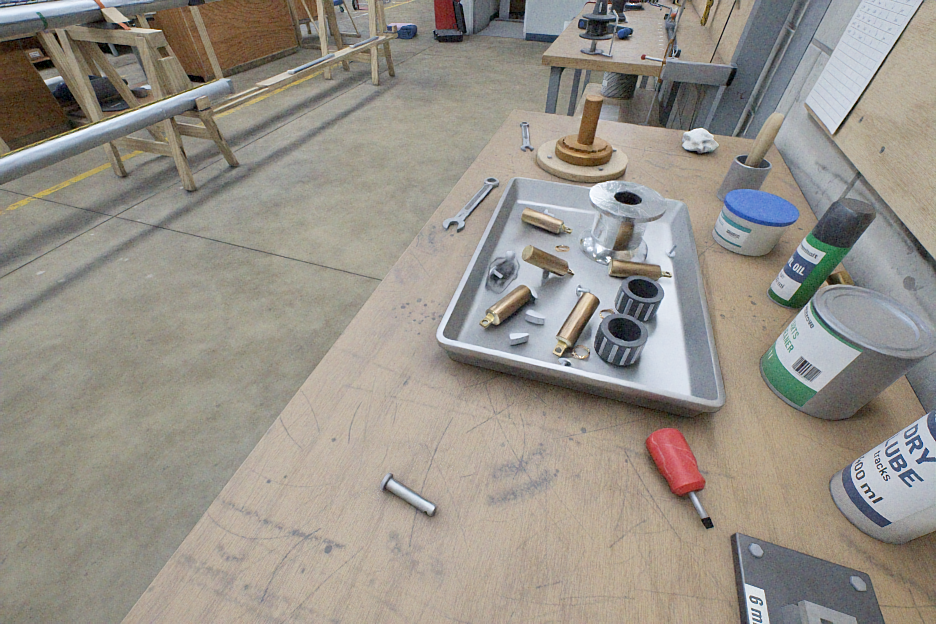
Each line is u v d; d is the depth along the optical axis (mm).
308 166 2875
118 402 1454
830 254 492
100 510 1188
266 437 406
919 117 551
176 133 2381
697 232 694
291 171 2813
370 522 350
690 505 365
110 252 2103
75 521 1165
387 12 7864
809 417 433
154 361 1591
